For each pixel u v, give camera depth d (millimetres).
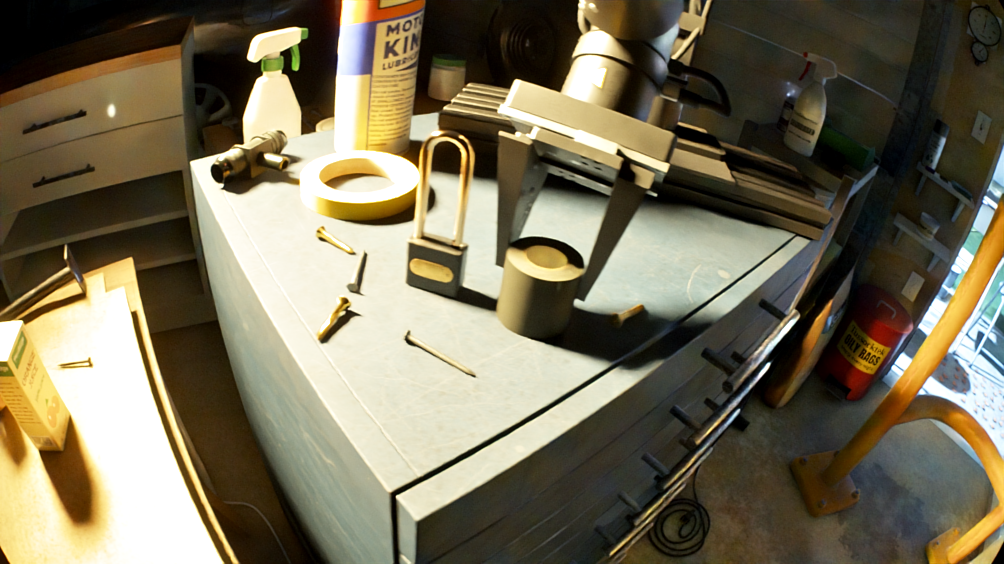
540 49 2697
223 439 1183
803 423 1530
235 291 410
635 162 279
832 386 1645
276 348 329
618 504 599
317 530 550
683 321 389
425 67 3537
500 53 1260
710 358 403
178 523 301
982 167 1188
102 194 1254
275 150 486
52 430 294
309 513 538
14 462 270
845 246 1756
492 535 314
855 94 1524
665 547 1127
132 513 291
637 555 1105
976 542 850
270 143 469
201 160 483
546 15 1103
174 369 1326
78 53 970
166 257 1297
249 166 452
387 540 276
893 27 1279
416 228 343
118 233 1346
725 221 539
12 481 254
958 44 1100
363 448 250
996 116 1066
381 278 367
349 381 285
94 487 294
